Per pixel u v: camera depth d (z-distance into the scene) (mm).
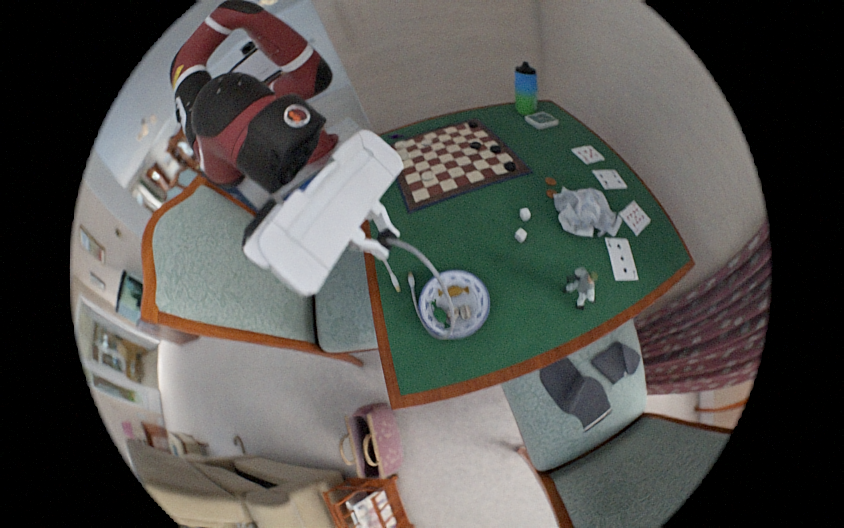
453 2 380
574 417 362
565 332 298
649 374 508
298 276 177
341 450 595
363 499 612
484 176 461
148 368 1721
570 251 349
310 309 695
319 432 926
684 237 344
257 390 1101
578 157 437
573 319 302
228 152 141
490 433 784
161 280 241
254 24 142
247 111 126
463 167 487
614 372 365
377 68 630
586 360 412
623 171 389
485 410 838
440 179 484
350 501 532
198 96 91
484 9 405
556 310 316
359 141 223
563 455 335
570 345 288
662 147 313
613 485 154
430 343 344
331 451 867
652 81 192
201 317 319
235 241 460
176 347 1556
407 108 833
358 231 228
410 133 610
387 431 763
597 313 293
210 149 144
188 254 318
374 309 392
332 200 205
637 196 351
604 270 317
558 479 293
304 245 184
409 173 517
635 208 341
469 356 322
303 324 620
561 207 374
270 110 122
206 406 1116
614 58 268
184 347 1497
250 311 444
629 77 272
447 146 535
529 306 331
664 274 268
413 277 400
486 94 812
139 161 1629
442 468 749
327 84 485
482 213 424
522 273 356
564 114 531
